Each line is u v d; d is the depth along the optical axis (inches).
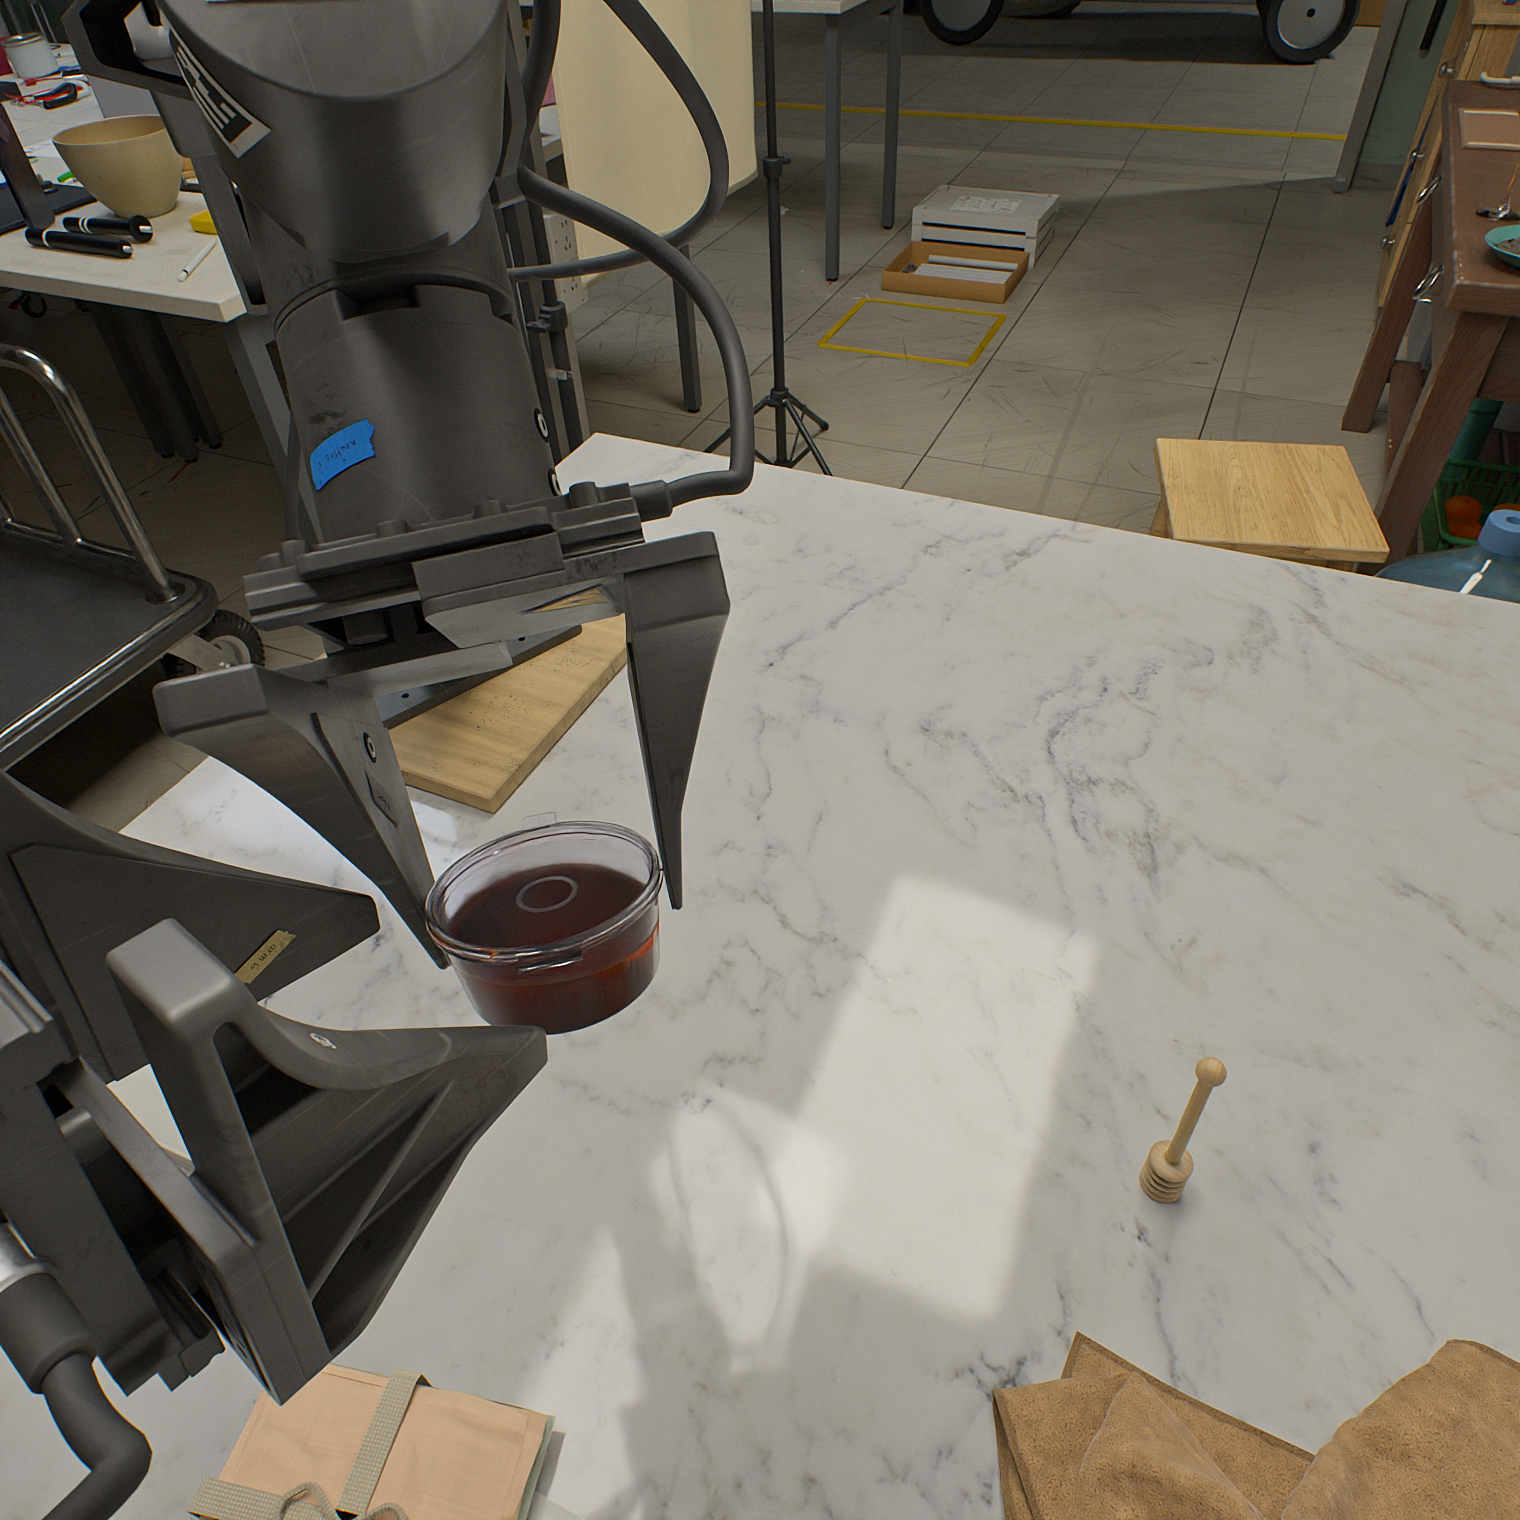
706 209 14.57
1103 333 121.40
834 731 30.38
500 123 8.13
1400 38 143.21
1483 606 33.28
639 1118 21.97
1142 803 27.80
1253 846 26.57
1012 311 127.23
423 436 9.03
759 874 26.62
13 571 72.49
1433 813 27.10
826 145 126.12
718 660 33.00
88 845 8.53
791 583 35.89
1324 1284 19.05
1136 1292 19.09
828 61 120.19
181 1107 6.27
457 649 10.15
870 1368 18.39
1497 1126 21.04
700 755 29.89
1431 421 60.68
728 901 26.03
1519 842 26.29
